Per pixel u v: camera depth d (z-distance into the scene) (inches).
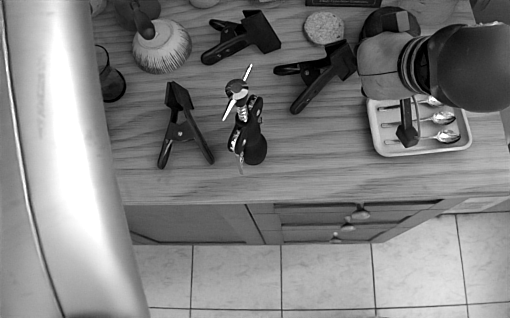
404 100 16.45
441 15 24.63
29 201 6.22
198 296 53.02
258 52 24.83
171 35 23.83
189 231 41.29
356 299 50.98
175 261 54.97
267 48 24.22
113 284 6.84
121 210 7.67
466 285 50.07
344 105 23.00
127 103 24.44
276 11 25.85
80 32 7.53
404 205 27.33
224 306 52.26
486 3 28.00
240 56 24.85
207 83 24.38
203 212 31.02
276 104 23.43
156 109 24.08
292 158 22.17
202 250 55.17
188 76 24.69
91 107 7.39
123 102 24.50
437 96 13.59
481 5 28.82
